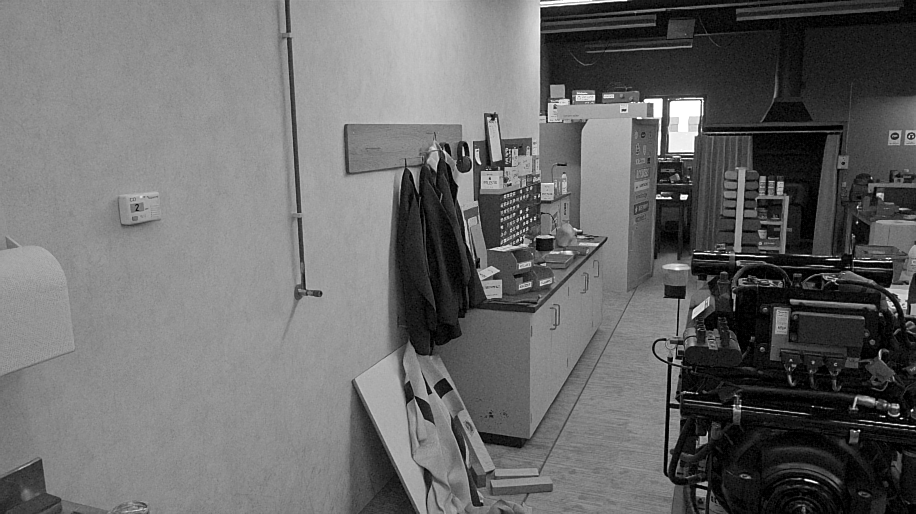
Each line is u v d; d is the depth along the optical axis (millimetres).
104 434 1828
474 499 3213
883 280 2488
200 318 2149
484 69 4570
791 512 1925
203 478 2199
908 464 1796
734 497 2027
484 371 3823
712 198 9044
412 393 3327
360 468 3203
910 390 1998
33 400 1630
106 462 1839
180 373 2080
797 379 1884
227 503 2317
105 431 1830
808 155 10137
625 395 4571
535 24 5728
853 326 1770
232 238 2272
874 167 9933
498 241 4560
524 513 3129
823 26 9263
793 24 8798
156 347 1984
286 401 2611
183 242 2064
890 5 6878
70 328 1480
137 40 1864
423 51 3632
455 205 3606
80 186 1721
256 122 2359
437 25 3790
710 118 10594
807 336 1814
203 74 2107
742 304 2222
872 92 9780
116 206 1827
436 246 3457
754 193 6686
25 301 1381
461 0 4112
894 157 9824
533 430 3870
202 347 2164
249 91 2316
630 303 6955
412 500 3077
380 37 3173
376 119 3177
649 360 5249
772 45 10121
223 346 2257
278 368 2552
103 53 1764
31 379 1623
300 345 2682
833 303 1844
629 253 7388
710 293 2465
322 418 2863
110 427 1845
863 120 9879
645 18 7761
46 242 1641
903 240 4509
